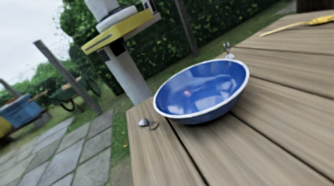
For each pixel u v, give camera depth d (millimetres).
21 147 3239
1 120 3826
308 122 248
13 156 3006
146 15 447
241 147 263
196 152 295
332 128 226
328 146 211
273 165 221
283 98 307
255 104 326
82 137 2306
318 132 230
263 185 207
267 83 362
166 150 333
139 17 429
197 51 2849
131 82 606
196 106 406
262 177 215
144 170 317
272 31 559
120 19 407
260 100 329
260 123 284
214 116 294
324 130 229
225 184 228
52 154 2297
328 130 226
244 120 307
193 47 2795
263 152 241
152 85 2754
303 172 200
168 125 401
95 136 2148
